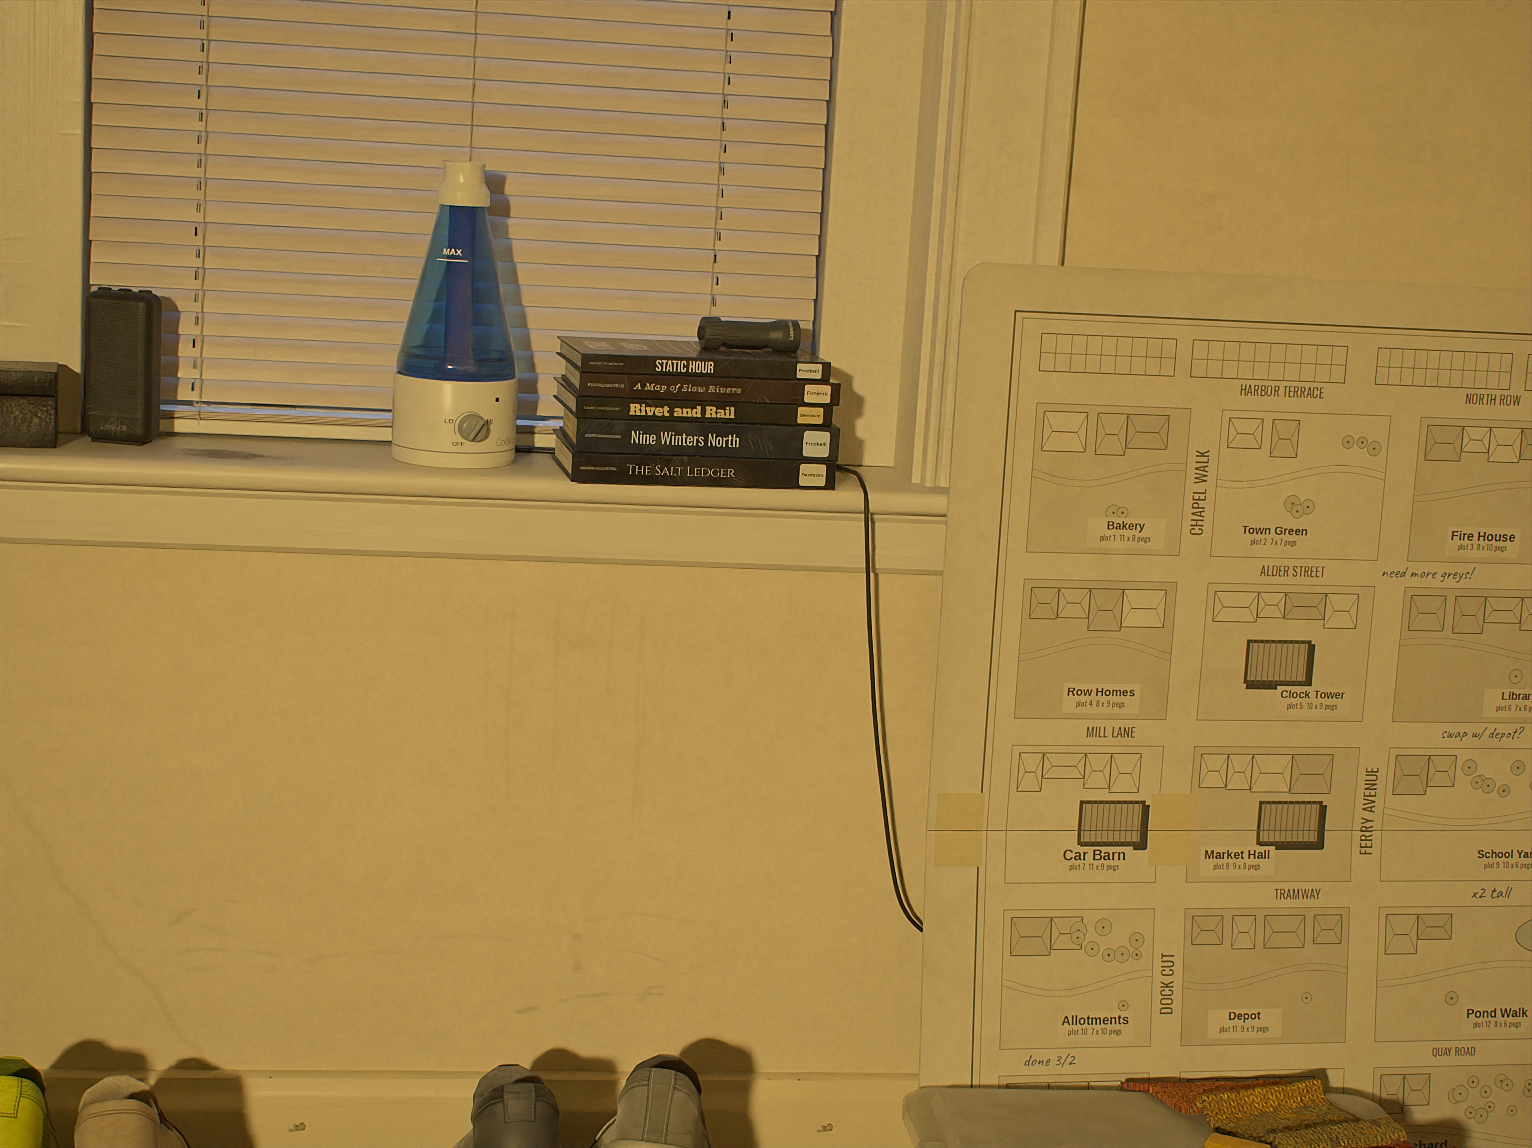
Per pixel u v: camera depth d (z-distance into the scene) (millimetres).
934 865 2294
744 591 2299
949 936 2299
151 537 2196
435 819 2301
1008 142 2232
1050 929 2320
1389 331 2306
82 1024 2293
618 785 2319
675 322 2346
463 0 2261
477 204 2203
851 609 2317
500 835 2312
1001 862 2308
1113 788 2323
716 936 2361
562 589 2275
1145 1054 2343
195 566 2225
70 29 2205
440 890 2315
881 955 2388
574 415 2177
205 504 2200
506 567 2264
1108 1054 2336
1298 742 2354
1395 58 2286
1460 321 2319
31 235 2235
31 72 2208
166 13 2234
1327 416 2307
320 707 2266
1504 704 2392
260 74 2251
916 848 2371
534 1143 2048
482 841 2311
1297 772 2359
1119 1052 2338
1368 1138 2151
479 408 2206
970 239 2245
